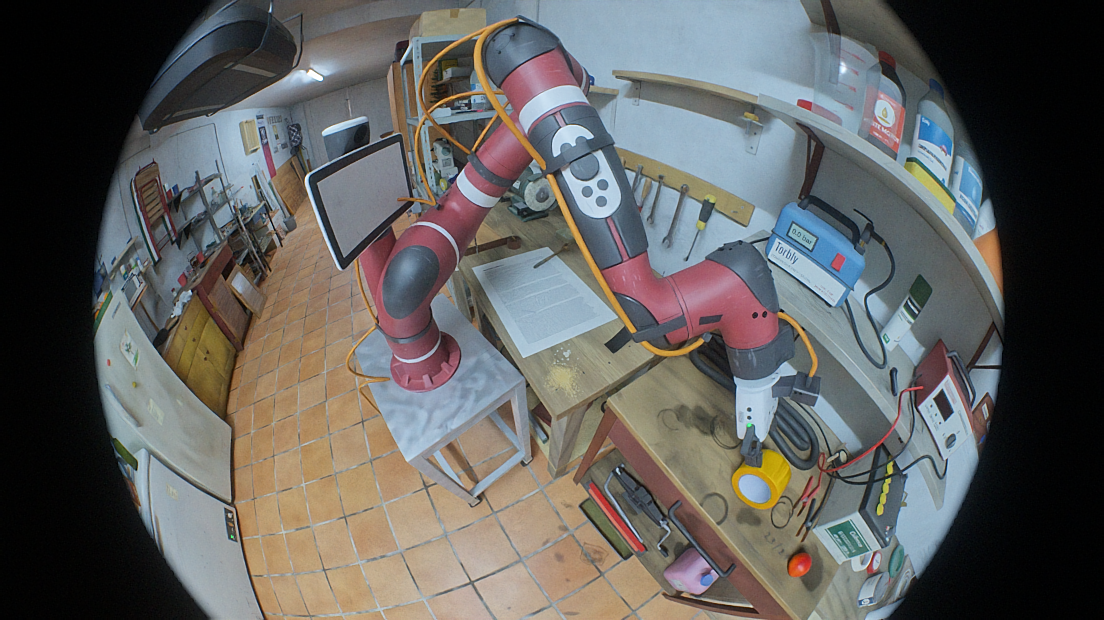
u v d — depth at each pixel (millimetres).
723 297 277
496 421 1214
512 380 691
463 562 874
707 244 744
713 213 685
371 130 5862
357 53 2199
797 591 194
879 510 149
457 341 776
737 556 320
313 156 5121
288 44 511
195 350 868
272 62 481
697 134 615
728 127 526
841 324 317
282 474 959
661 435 520
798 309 340
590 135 257
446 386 667
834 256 307
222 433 841
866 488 216
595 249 298
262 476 893
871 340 284
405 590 715
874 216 282
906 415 160
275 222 2884
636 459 581
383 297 465
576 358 666
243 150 2043
